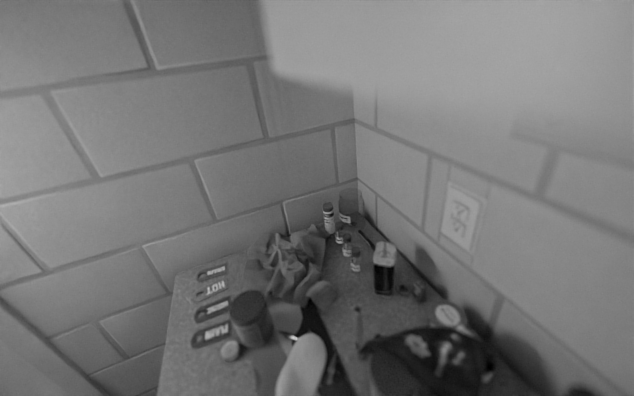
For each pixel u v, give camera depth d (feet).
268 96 2.161
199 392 1.568
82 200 1.967
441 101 0.232
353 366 1.597
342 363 1.619
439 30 0.214
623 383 1.030
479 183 1.402
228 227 2.539
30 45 1.524
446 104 0.228
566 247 1.086
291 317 1.924
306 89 2.258
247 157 2.315
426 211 1.910
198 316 2.031
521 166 1.171
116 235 2.169
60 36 1.556
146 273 2.420
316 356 1.641
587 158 0.900
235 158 2.277
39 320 2.227
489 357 1.339
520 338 1.434
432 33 0.221
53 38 1.548
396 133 1.980
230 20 1.840
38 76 1.592
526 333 1.388
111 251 2.214
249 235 2.672
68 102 1.698
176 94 1.908
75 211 1.980
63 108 1.701
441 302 1.724
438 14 0.210
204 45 1.844
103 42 1.639
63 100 1.685
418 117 1.706
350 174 2.834
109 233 2.141
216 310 2.048
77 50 1.609
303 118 2.359
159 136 1.980
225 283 2.280
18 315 2.141
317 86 2.284
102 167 1.923
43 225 1.938
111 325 2.509
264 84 2.110
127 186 2.044
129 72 1.755
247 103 2.122
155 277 2.473
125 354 2.721
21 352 2.240
